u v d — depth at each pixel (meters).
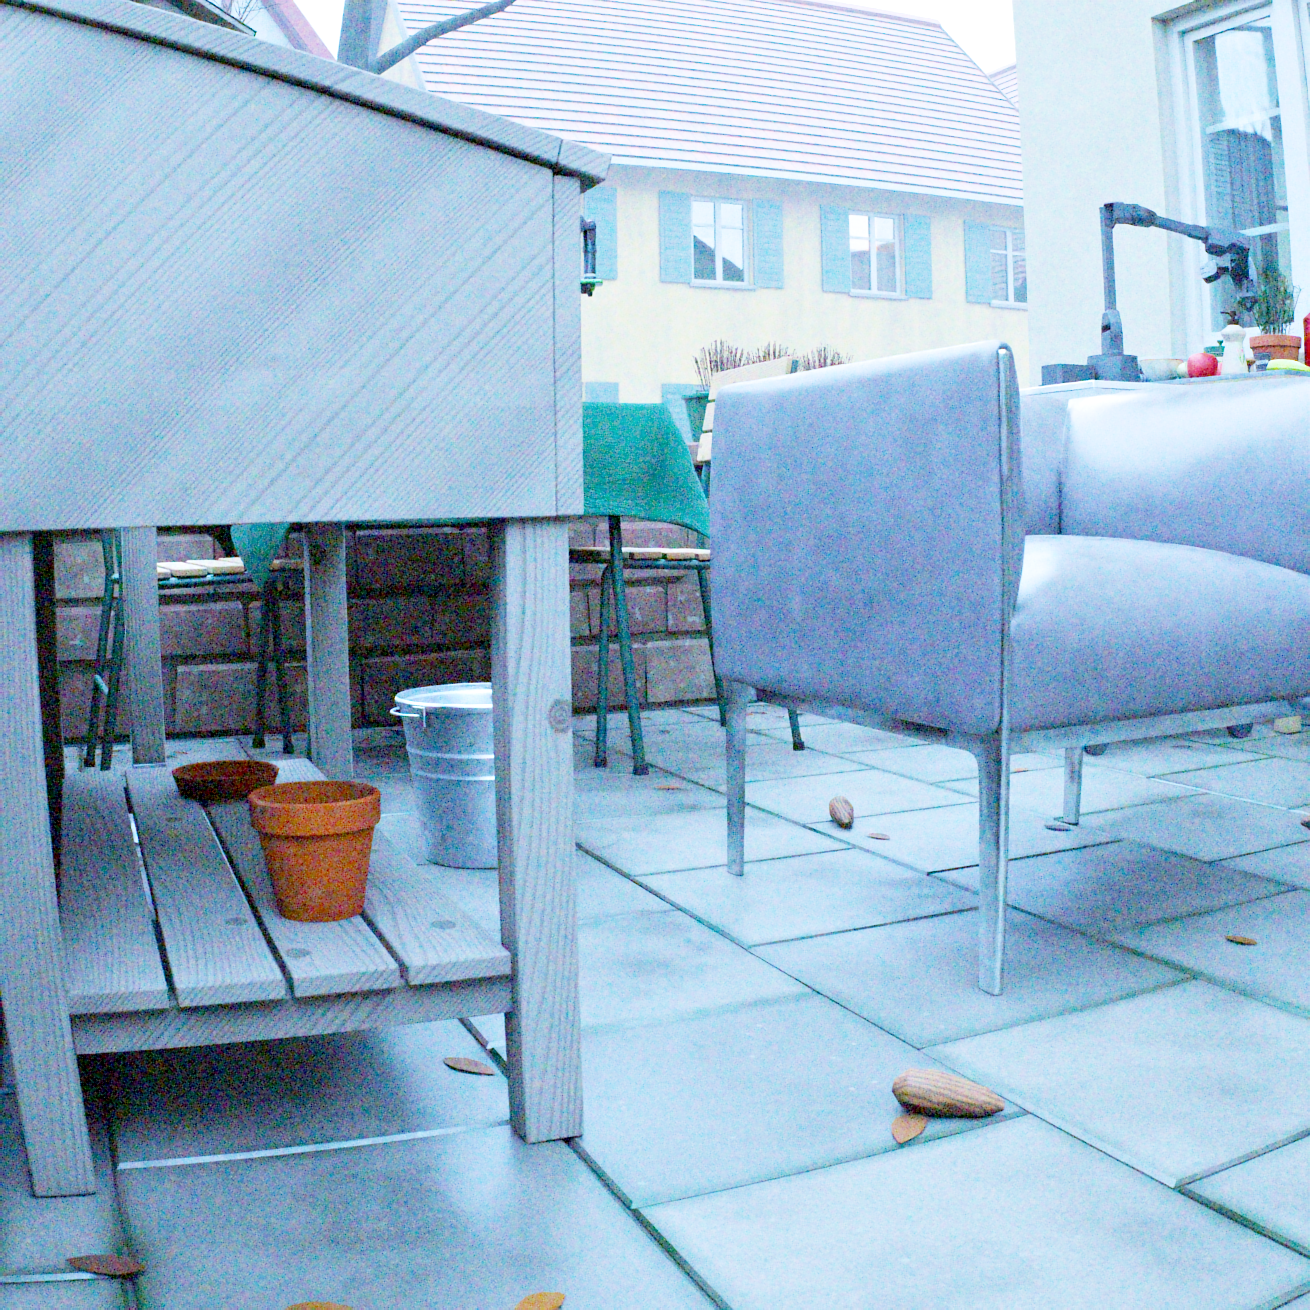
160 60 1.028
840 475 1.806
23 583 1.023
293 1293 0.933
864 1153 1.187
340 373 1.103
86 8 0.991
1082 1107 1.251
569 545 3.866
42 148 0.996
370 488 1.119
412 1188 1.119
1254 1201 1.021
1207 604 1.698
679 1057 1.426
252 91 1.059
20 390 1.004
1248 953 1.663
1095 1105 1.253
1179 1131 1.176
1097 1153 1.148
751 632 2.040
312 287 1.090
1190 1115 1.207
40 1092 1.039
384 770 3.079
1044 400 2.349
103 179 1.018
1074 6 4.743
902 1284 0.952
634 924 1.913
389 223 1.111
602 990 1.641
